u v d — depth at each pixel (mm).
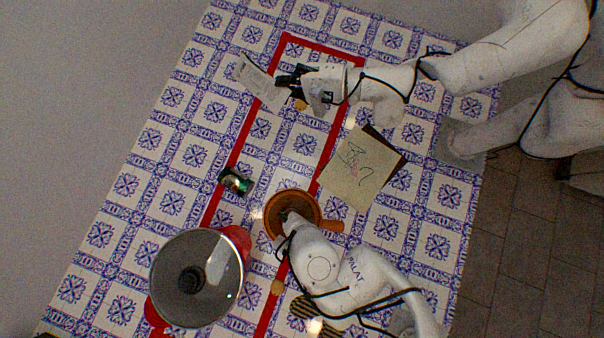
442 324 696
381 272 319
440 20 847
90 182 691
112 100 665
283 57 874
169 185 775
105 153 705
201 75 857
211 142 806
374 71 443
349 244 741
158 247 736
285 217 527
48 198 590
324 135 813
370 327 337
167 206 762
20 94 466
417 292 291
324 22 906
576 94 414
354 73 454
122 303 703
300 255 320
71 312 697
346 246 739
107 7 565
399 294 287
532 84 1133
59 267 692
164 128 815
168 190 772
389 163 793
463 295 1469
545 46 296
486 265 1505
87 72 573
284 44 885
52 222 623
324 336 684
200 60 870
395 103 462
